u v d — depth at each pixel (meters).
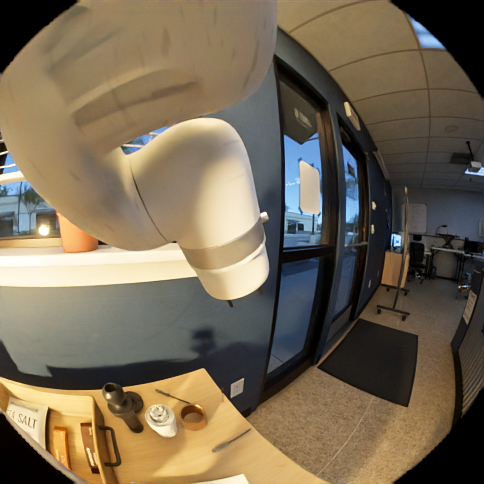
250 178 0.111
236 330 0.553
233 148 0.093
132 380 0.347
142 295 0.370
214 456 0.132
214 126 0.086
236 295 0.160
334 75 0.969
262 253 0.154
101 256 0.253
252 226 0.122
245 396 0.644
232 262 0.123
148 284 0.378
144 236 0.094
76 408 0.122
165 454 0.118
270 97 0.545
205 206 0.100
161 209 0.090
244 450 0.148
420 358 0.691
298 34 0.591
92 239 0.264
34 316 0.194
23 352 0.142
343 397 0.697
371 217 1.626
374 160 1.869
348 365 0.995
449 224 2.249
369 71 0.709
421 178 2.462
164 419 0.162
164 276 0.387
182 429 0.186
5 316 0.124
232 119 0.460
